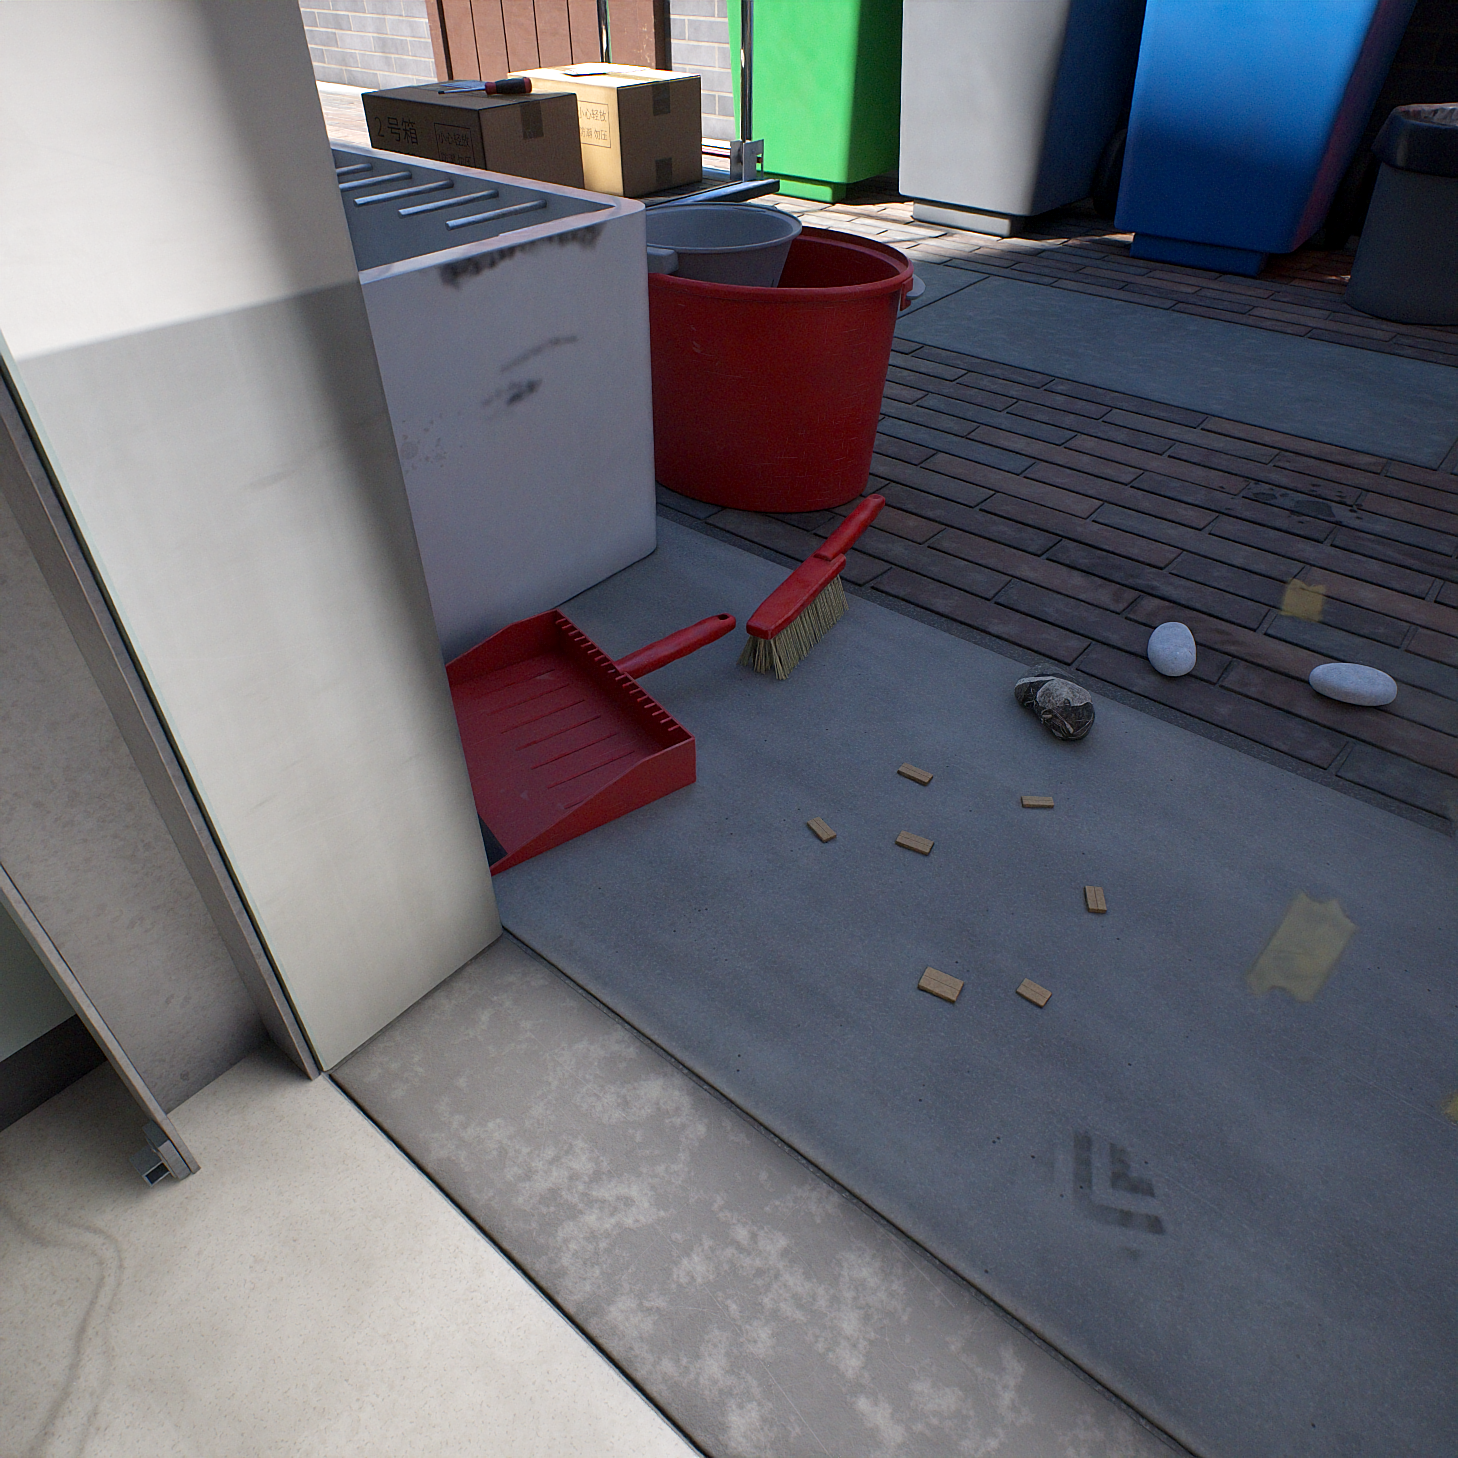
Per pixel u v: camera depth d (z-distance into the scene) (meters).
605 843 0.806
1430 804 0.839
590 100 1.823
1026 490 1.290
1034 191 2.171
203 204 0.392
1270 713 0.934
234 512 0.452
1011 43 2.037
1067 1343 0.525
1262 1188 0.588
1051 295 1.934
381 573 0.526
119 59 0.353
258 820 0.529
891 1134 0.614
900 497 1.275
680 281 1.086
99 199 0.365
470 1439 0.493
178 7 0.360
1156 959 0.715
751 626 0.945
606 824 0.822
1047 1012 0.681
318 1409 0.503
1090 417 1.478
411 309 0.799
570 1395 0.507
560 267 0.893
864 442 1.217
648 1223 0.573
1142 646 1.017
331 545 0.496
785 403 1.144
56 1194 0.588
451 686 0.961
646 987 0.698
